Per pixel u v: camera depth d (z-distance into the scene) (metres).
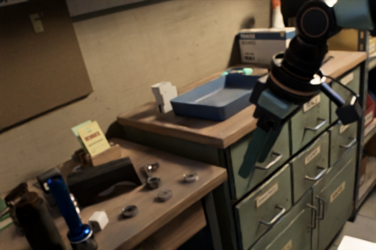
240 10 1.378
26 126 0.892
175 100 0.990
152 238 0.705
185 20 1.187
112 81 1.048
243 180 0.927
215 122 0.889
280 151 1.031
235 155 0.870
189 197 0.725
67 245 0.640
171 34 1.161
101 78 1.017
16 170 0.904
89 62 0.974
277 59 0.414
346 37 1.414
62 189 0.537
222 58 1.379
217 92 1.104
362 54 1.296
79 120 1.003
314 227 1.321
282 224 1.174
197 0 1.200
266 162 0.989
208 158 0.884
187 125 0.902
